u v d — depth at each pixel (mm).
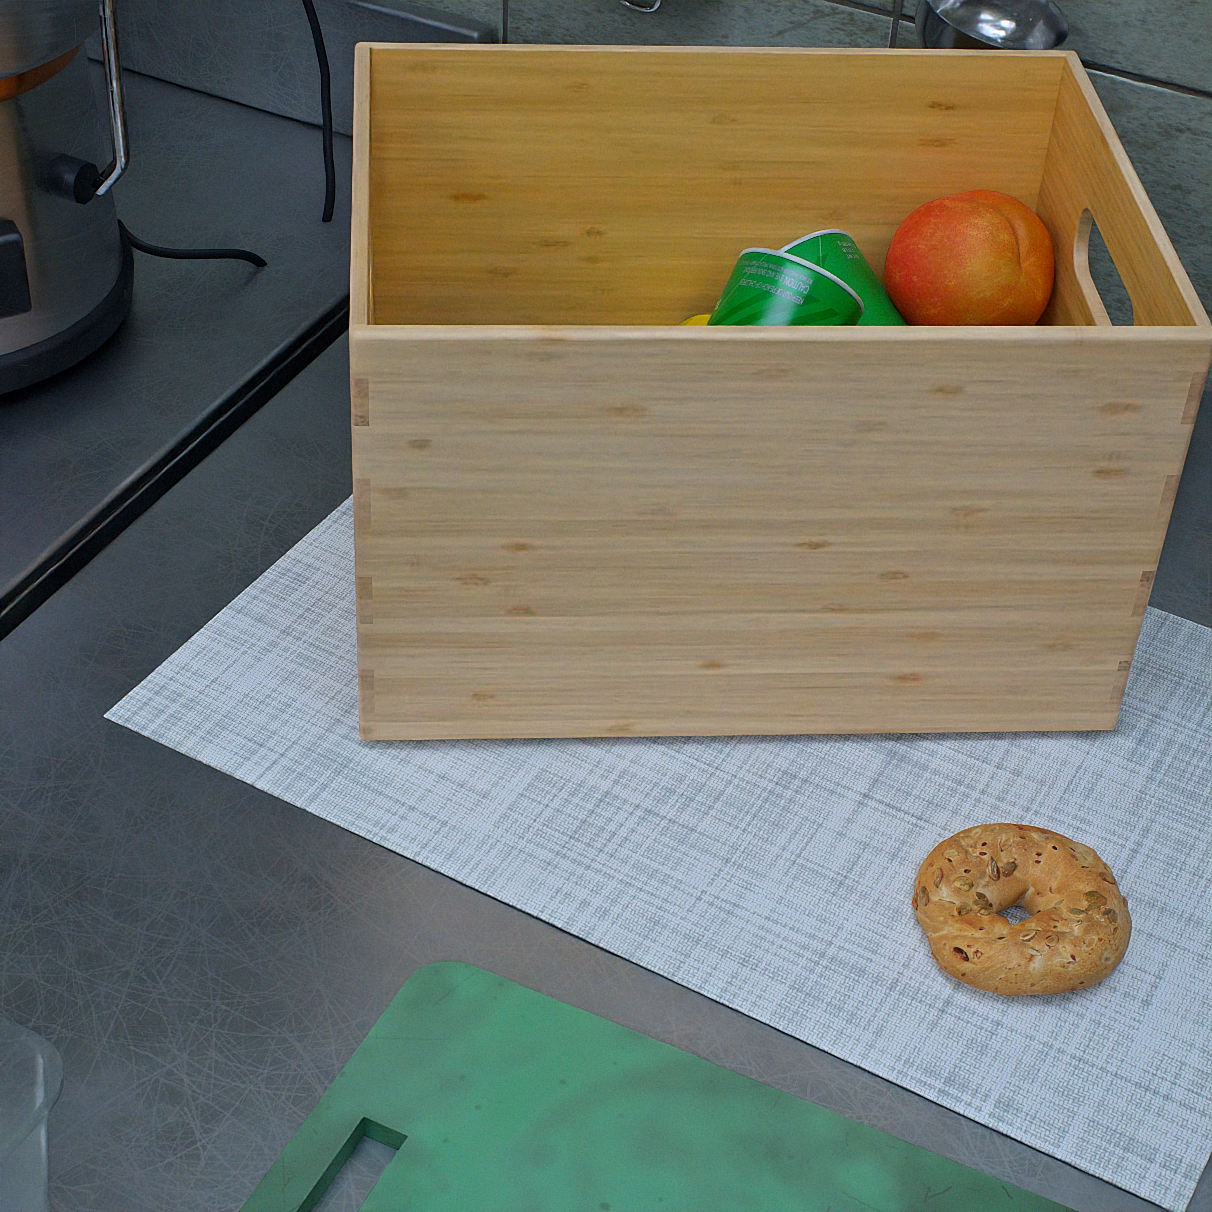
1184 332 961
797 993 978
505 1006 951
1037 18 1278
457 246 1198
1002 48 1219
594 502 993
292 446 1262
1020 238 1147
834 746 1096
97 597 1156
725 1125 910
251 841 1032
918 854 1044
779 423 973
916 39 1331
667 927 1003
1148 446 995
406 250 1197
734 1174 892
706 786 1071
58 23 1157
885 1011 972
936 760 1092
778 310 1091
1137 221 1043
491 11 1453
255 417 1281
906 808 1066
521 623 1034
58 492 1220
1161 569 1215
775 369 955
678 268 1216
